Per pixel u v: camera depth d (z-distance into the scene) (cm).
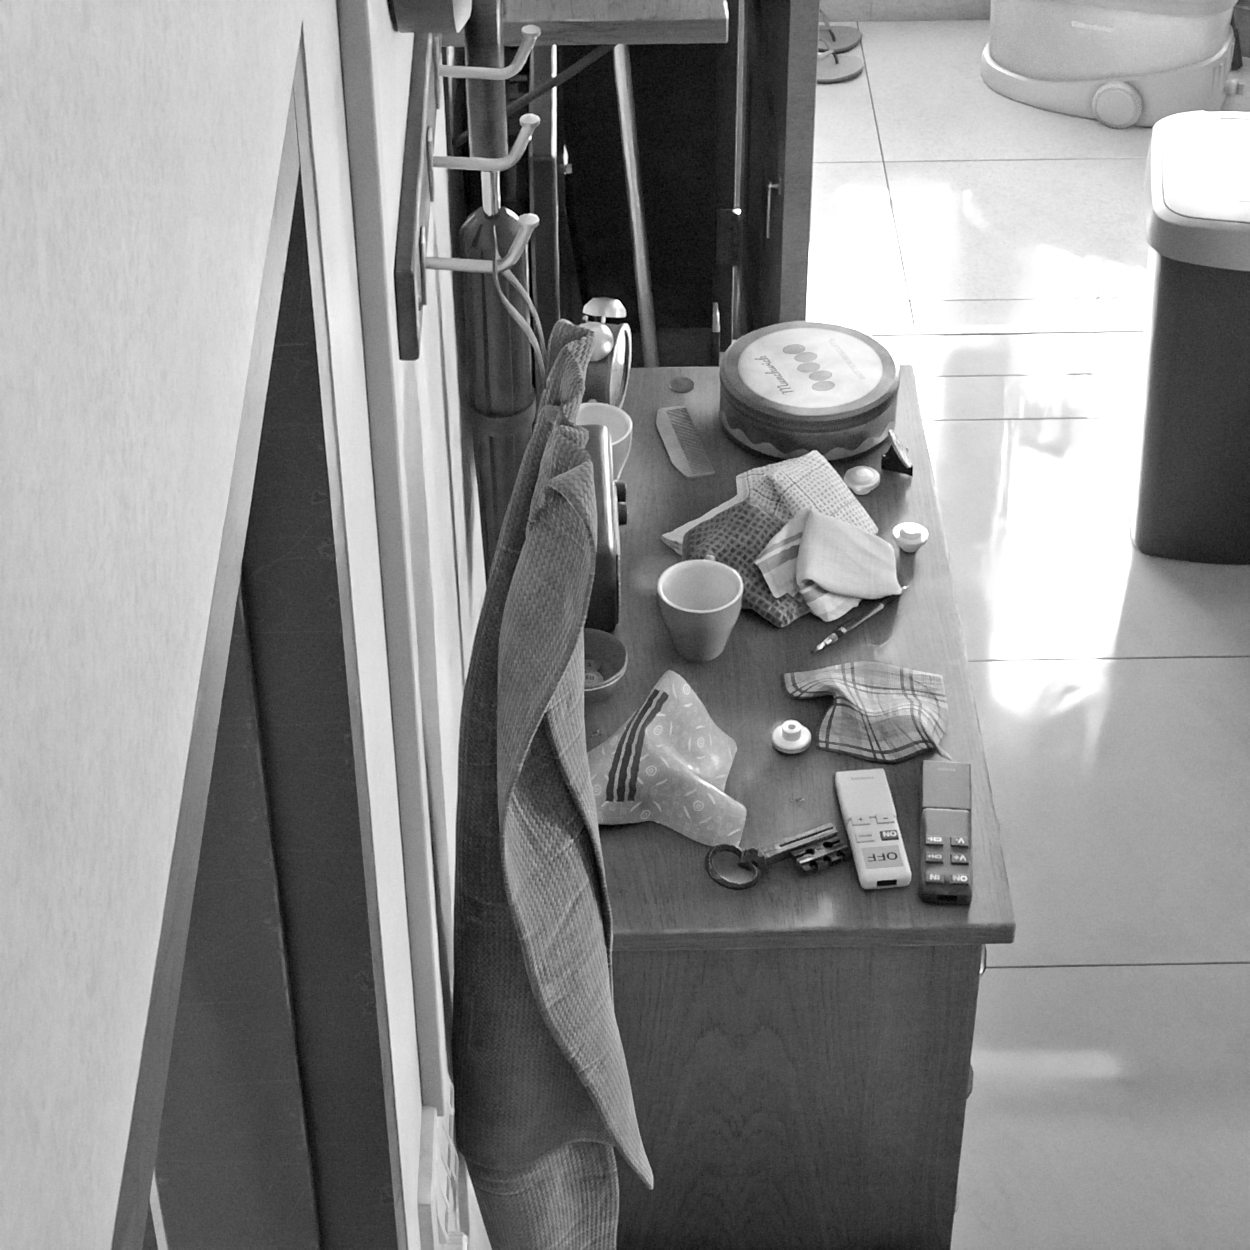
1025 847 361.2
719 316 449.0
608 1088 181.1
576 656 162.8
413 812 139.5
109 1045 55.9
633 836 246.7
